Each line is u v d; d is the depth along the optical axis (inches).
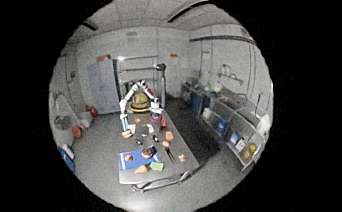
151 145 35.09
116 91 106.29
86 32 52.51
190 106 121.45
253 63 39.40
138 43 102.53
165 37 107.22
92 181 33.32
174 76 137.76
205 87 111.13
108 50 94.71
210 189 33.05
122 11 41.56
